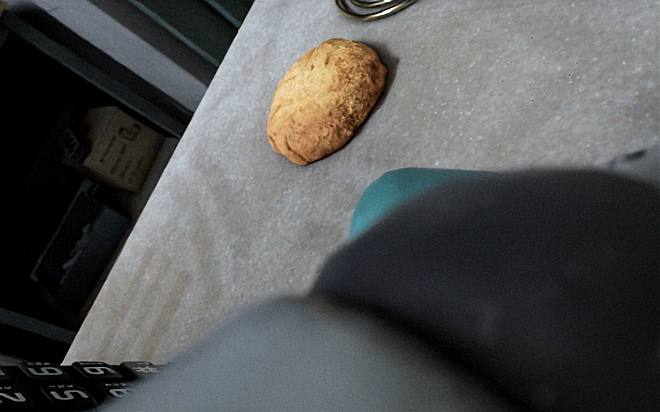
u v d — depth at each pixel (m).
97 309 0.309
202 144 0.313
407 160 0.210
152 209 0.317
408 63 0.233
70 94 2.038
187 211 0.293
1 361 0.884
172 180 0.317
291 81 0.252
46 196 2.102
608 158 0.161
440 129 0.206
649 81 0.163
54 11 1.445
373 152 0.223
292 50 0.295
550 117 0.179
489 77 0.202
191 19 1.387
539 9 0.201
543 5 0.200
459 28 0.222
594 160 0.164
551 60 0.188
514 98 0.191
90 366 0.141
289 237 0.234
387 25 0.253
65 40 1.655
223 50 1.451
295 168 0.251
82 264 1.776
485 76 0.203
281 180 0.253
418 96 0.221
